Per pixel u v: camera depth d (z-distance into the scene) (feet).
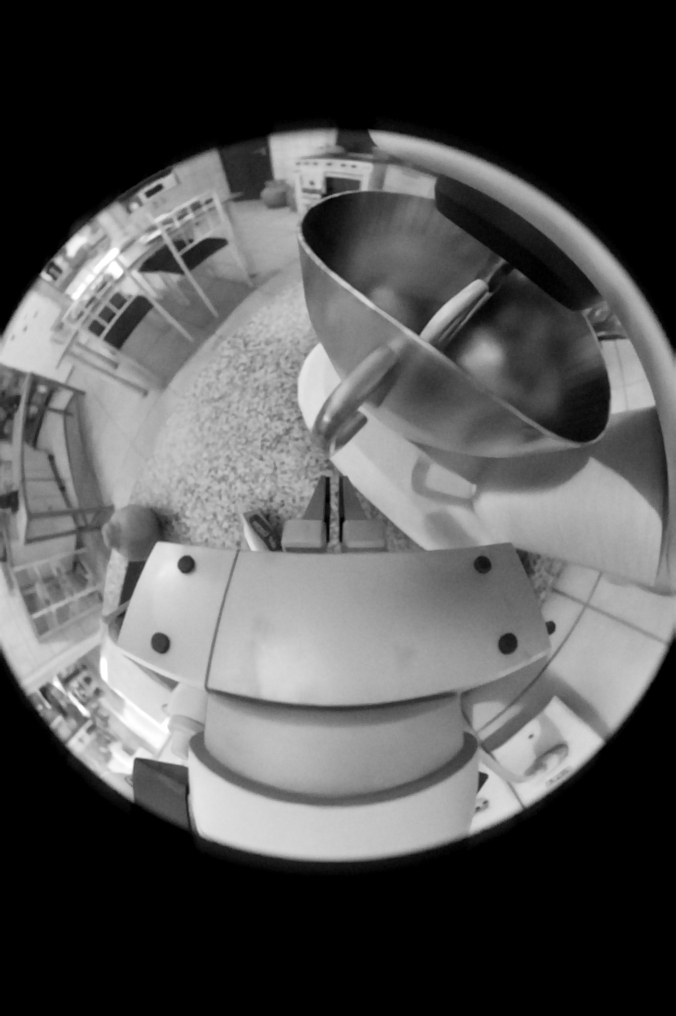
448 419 0.239
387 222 0.249
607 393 0.170
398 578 0.187
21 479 1.028
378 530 0.248
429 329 0.268
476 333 0.521
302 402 0.680
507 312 0.386
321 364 0.653
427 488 0.669
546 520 0.381
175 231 1.015
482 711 0.471
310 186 1.684
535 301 0.277
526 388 0.437
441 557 0.201
